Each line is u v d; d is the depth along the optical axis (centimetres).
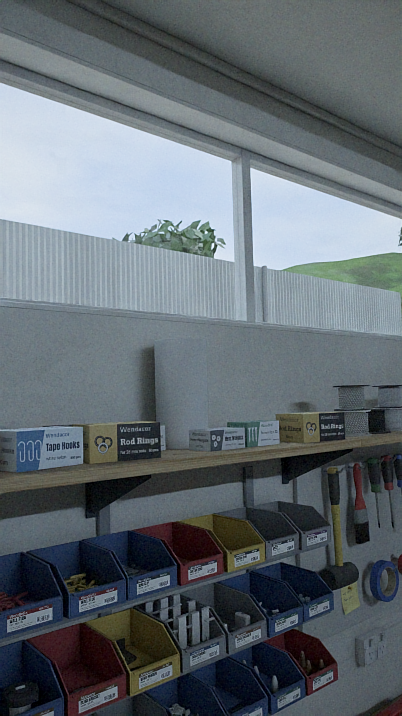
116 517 114.0
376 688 165.7
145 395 120.5
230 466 134.8
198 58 135.2
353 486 162.3
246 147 156.3
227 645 107.1
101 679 97.7
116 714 108.5
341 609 155.0
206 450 105.4
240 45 134.9
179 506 124.3
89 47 117.5
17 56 112.6
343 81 151.5
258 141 152.8
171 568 99.2
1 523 99.2
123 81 122.5
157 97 129.3
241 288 155.5
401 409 150.3
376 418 141.9
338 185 184.9
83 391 111.2
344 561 157.3
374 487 161.7
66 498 107.4
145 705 107.3
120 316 117.9
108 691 90.1
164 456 97.9
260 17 125.1
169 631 103.3
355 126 175.8
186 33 129.9
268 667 127.9
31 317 105.4
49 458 84.7
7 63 114.6
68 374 109.4
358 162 178.3
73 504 108.2
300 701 144.7
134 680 93.1
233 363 137.7
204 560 103.8
